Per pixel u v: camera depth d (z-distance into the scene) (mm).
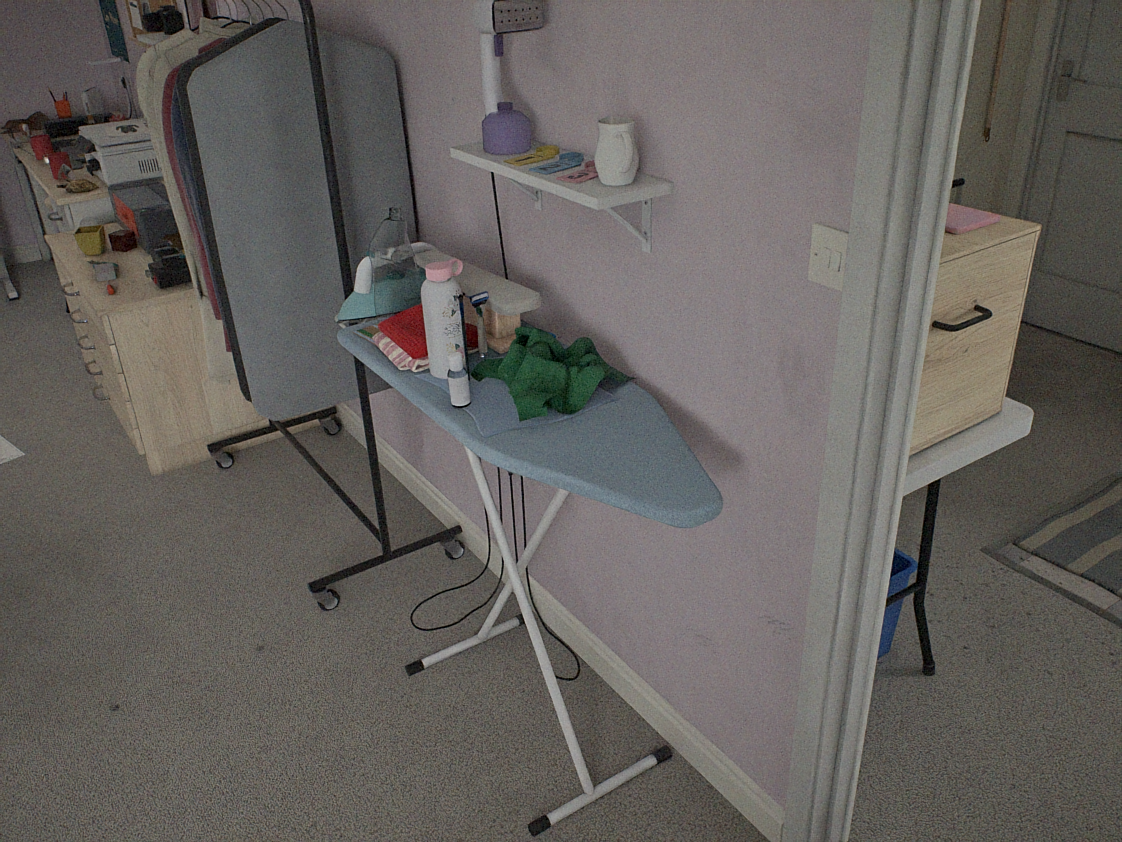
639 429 1657
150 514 3095
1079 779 2054
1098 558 2712
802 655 1685
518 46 1896
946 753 2129
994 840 1930
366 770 2142
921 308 1394
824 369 1459
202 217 2289
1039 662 2368
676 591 1996
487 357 1943
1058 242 3984
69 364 4168
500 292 1949
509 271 2194
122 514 3100
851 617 1619
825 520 1534
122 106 5367
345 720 2277
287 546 2912
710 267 1609
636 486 1496
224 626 2594
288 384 2450
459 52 2094
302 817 2037
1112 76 3621
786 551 1660
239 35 2171
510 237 2144
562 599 2466
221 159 2153
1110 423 3402
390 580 2747
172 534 2990
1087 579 2641
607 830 1982
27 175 5304
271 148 2179
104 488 3247
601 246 1858
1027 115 3849
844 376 1410
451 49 2120
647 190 1598
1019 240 1745
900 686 2312
